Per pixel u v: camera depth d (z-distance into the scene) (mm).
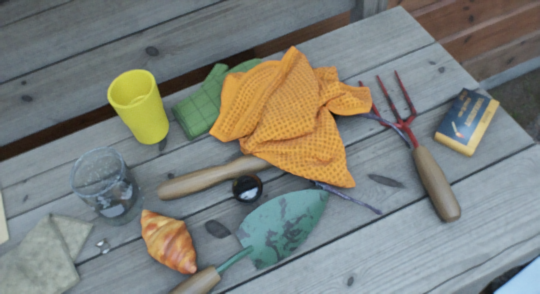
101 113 1033
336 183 599
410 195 607
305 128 609
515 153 639
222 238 603
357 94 715
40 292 566
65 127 1020
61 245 617
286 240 587
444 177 584
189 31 743
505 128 654
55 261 599
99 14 653
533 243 546
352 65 773
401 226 582
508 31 1502
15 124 736
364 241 576
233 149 693
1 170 728
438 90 714
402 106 703
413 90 721
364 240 576
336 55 793
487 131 655
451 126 644
